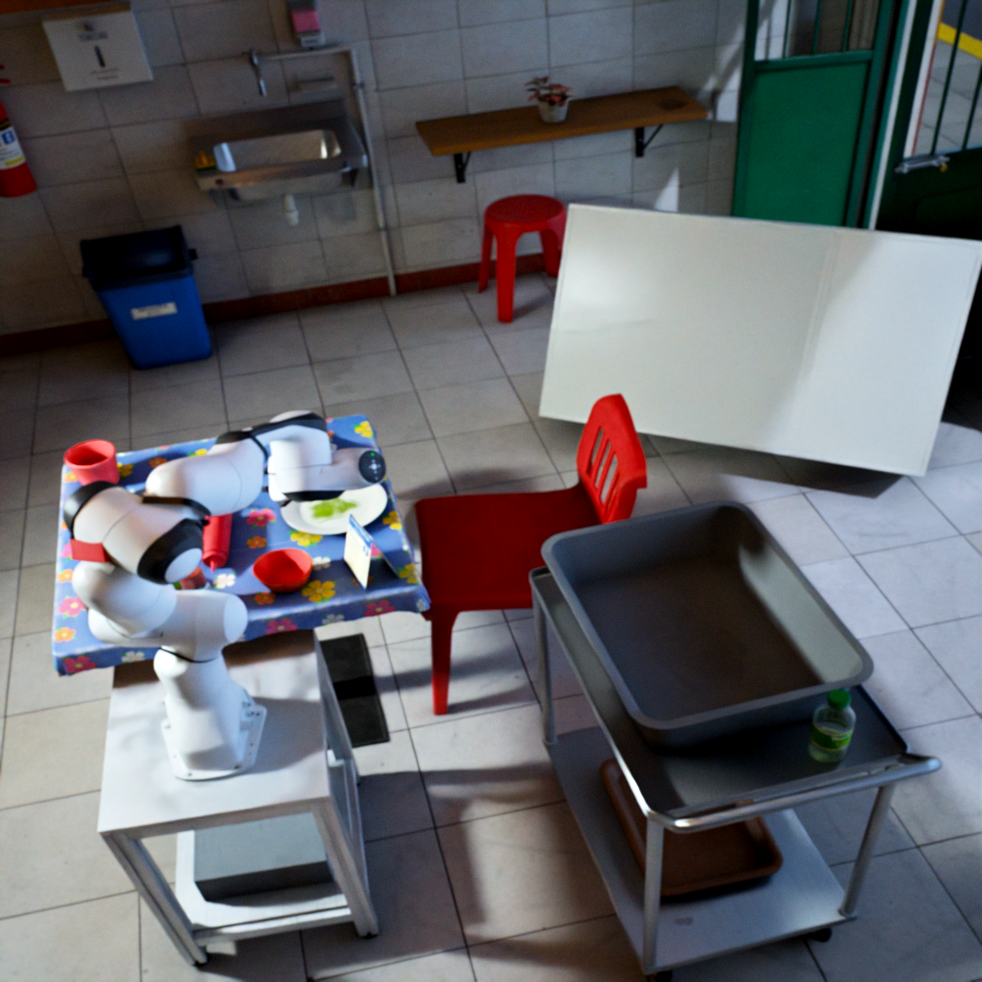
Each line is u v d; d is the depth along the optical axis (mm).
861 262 3232
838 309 3290
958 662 2952
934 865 2499
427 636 3160
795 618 2040
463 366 4256
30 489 3829
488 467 3752
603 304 3539
